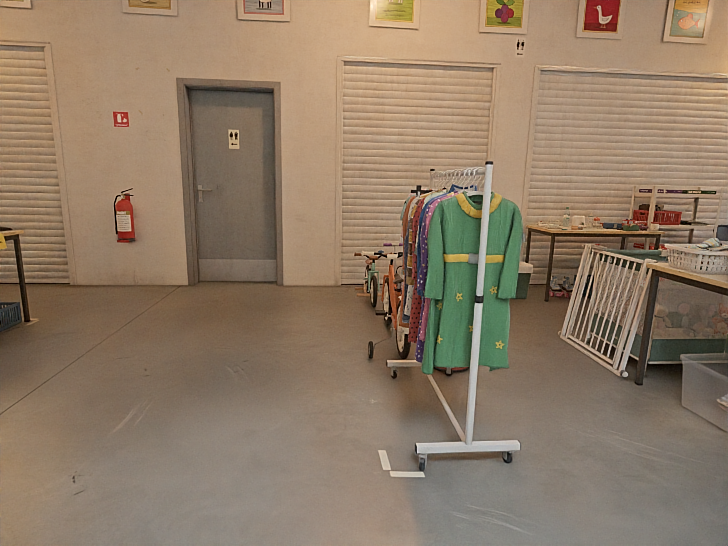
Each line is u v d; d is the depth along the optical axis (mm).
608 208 5234
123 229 4611
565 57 4818
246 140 4857
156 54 4475
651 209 4786
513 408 2360
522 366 2916
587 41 4804
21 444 1948
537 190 5116
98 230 4765
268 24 4507
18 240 3469
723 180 5285
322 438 2045
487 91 4850
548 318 4001
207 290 4746
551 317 4034
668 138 5126
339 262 5058
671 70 4942
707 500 1690
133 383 2552
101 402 2328
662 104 5040
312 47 4584
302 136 4750
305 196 4878
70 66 4431
